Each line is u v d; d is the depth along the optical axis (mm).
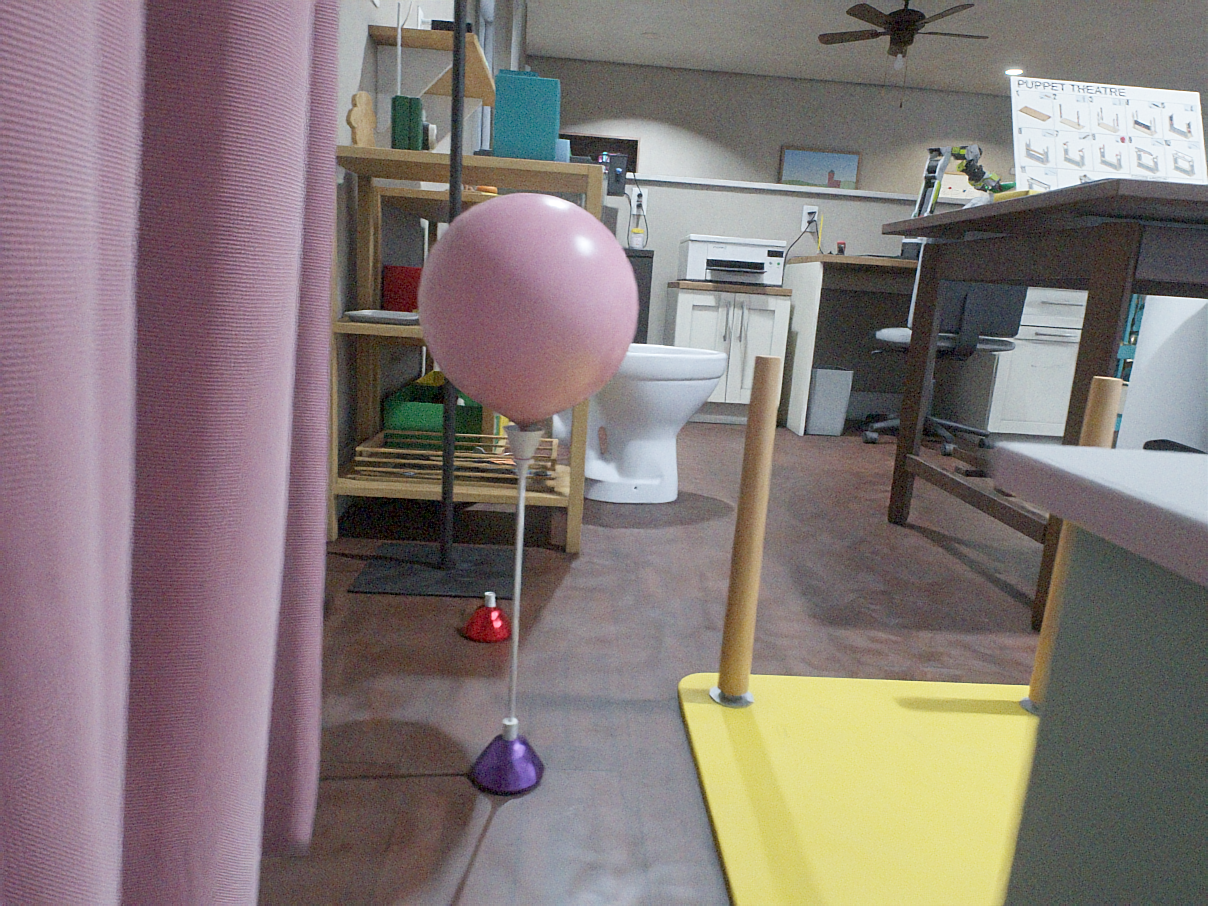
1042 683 191
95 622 296
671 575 1571
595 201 1517
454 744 952
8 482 250
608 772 918
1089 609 175
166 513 436
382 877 735
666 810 858
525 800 858
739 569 1019
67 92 254
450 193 1366
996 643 1352
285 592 578
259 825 557
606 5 5392
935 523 2087
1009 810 869
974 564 1769
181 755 468
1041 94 1678
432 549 1608
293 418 553
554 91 1547
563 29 5961
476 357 716
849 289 3732
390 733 966
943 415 3705
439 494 1623
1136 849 158
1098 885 168
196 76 398
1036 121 1666
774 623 1372
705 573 1595
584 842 800
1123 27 5147
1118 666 165
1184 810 146
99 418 351
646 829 825
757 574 1023
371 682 1083
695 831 827
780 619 1391
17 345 245
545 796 867
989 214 1506
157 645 450
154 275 412
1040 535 1429
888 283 3734
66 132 255
